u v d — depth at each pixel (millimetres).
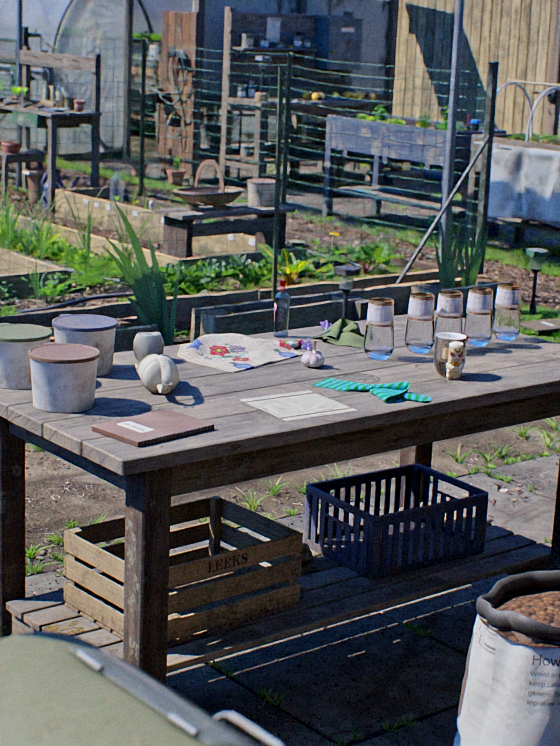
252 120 16219
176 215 8528
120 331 6744
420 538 4065
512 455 5720
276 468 3233
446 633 4058
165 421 3115
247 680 3728
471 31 14345
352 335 3961
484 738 3051
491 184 10164
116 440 3011
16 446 3484
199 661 3299
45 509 4893
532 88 13836
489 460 5588
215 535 3764
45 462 5376
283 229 9001
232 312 7205
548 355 3919
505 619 3000
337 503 3847
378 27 14418
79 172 13972
